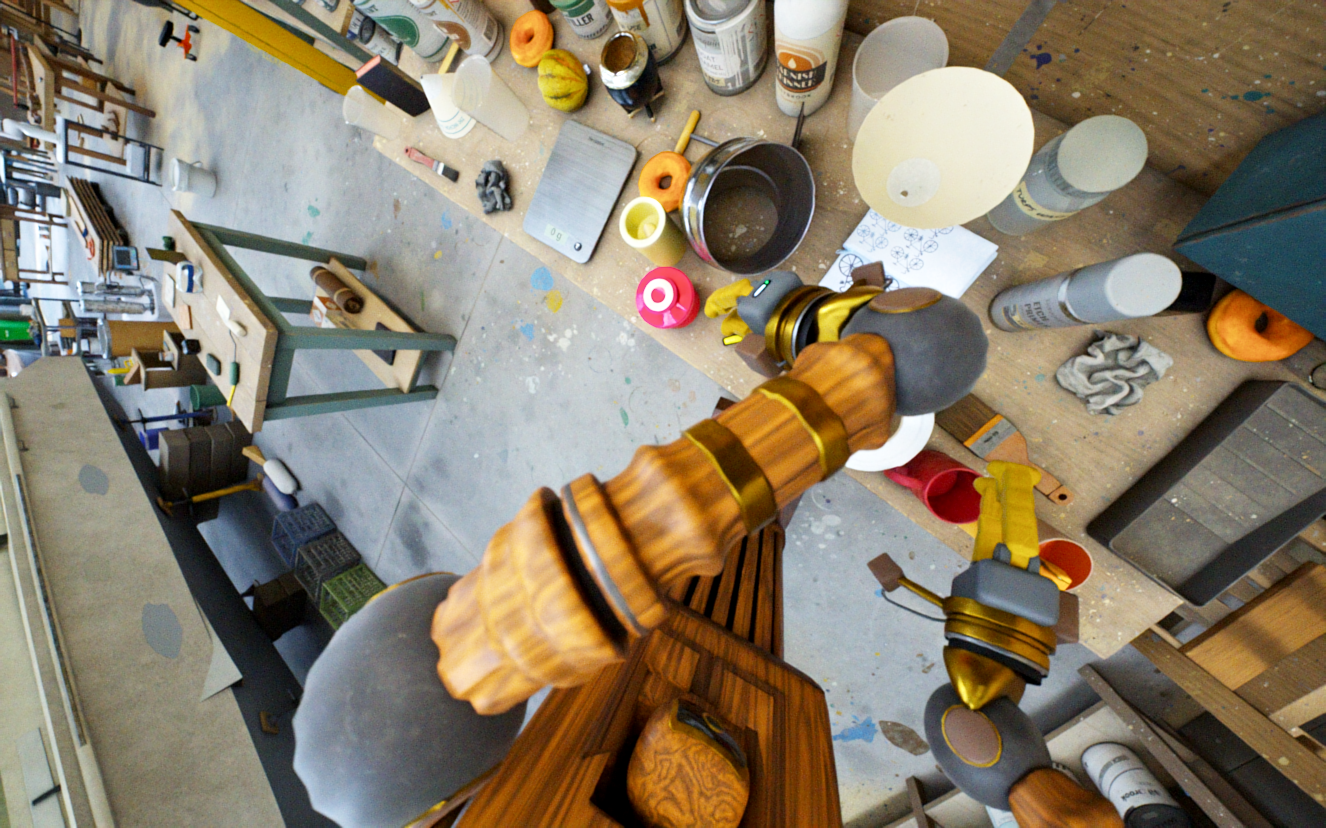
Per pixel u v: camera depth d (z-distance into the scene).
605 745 0.296
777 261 0.444
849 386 0.148
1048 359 0.454
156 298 3.456
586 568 0.113
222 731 1.862
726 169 0.520
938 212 0.326
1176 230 0.387
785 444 0.138
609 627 0.114
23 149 5.572
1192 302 0.349
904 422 0.438
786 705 0.392
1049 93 0.392
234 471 3.270
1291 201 0.234
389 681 0.111
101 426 2.642
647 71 0.498
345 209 2.277
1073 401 0.450
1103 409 0.437
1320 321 0.278
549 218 0.681
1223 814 0.706
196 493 3.047
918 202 0.360
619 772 0.335
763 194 0.556
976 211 0.295
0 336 7.271
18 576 1.670
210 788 1.669
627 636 0.137
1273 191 0.252
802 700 0.404
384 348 1.661
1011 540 0.243
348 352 2.448
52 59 3.042
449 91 0.686
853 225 0.518
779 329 0.246
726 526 0.129
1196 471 0.399
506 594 0.112
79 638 1.673
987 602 0.234
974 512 0.441
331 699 0.107
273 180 2.581
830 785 0.322
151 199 3.683
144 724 1.636
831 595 1.464
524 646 0.106
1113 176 0.315
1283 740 0.316
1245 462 0.375
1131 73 0.320
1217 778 0.899
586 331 1.719
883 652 1.416
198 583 2.412
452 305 2.016
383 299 2.235
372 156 2.121
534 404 1.890
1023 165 0.275
